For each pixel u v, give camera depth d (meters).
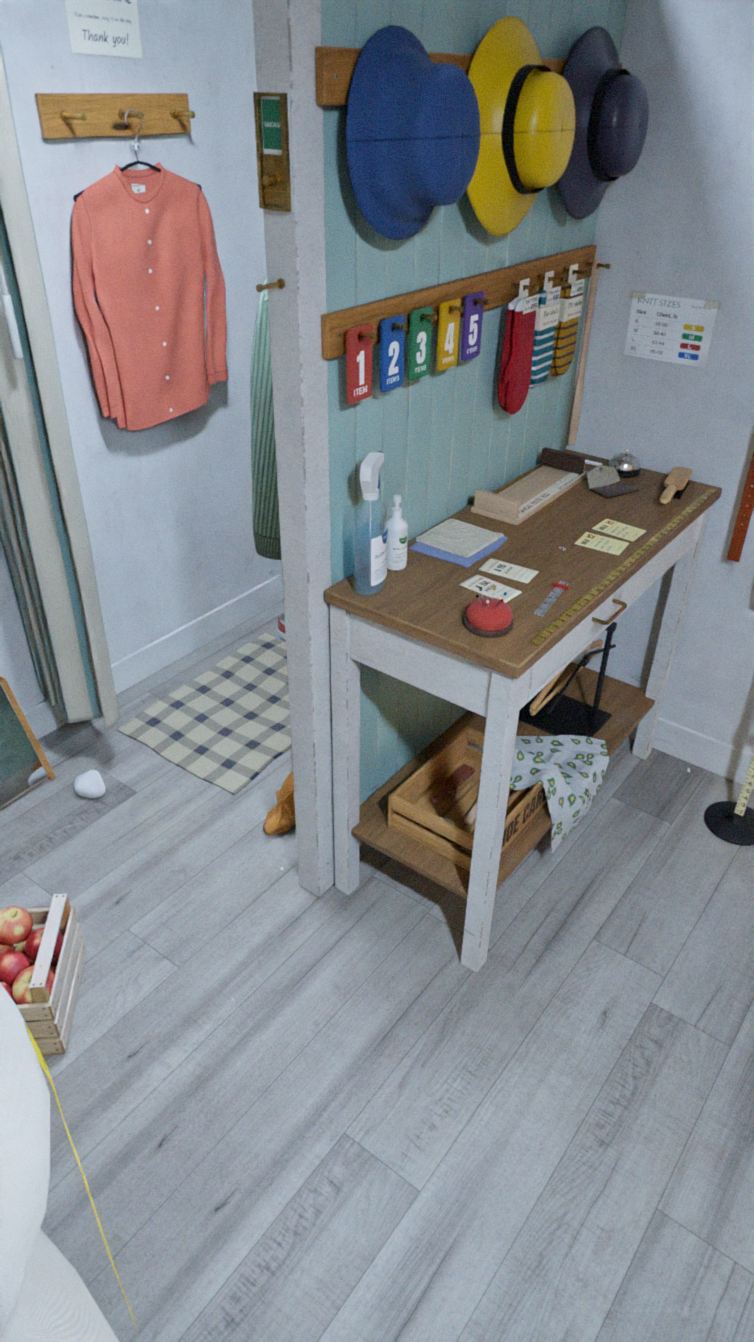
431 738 2.404
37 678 2.616
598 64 1.752
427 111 1.278
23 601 2.429
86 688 2.458
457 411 1.913
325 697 1.880
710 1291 1.491
